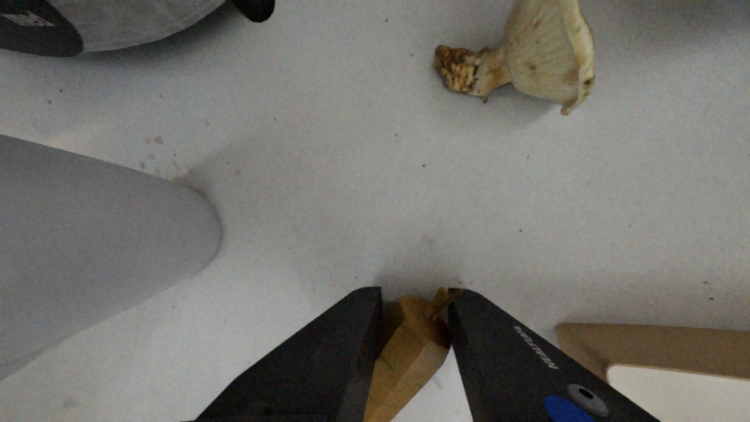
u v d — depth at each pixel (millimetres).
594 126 102
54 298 72
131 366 139
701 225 99
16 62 139
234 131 126
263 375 61
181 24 109
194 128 129
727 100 97
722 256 99
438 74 110
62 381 144
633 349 80
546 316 107
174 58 129
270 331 128
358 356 65
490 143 108
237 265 129
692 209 99
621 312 103
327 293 122
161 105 131
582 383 56
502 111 106
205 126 128
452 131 110
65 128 138
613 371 101
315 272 123
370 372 83
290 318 126
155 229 92
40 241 68
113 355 140
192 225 108
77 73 136
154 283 97
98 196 80
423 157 112
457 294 94
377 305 101
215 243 124
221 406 54
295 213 123
